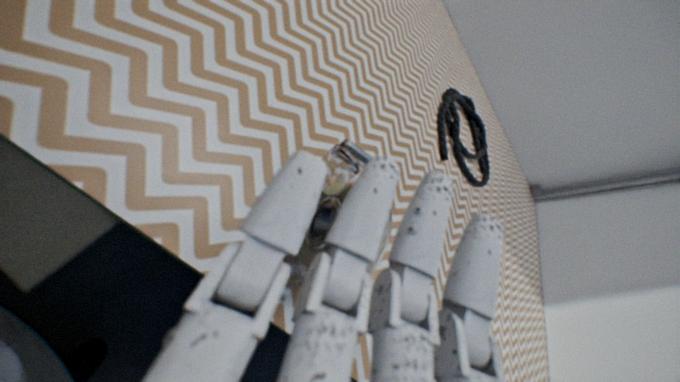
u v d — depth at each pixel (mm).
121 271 652
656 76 490
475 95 572
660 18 438
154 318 676
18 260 545
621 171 634
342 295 53
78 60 113
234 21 174
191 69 146
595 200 669
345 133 228
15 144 98
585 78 540
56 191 605
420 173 309
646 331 444
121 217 113
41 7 108
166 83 135
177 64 141
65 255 593
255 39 183
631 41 473
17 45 101
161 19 141
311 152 195
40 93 102
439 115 379
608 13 461
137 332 647
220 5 169
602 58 506
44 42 106
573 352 484
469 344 59
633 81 509
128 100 122
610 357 449
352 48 267
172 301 710
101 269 628
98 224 642
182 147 134
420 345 52
